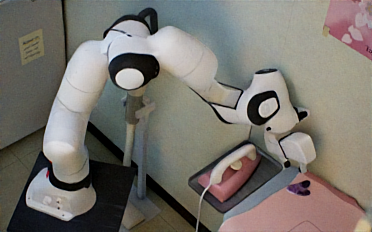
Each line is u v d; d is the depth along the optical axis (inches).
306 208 71.88
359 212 71.80
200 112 89.96
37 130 120.91
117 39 60.10
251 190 74.55
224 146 89.30
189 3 80.34
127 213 106.03
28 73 108.19
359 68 63.86
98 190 79.22
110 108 110.94
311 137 74.41
